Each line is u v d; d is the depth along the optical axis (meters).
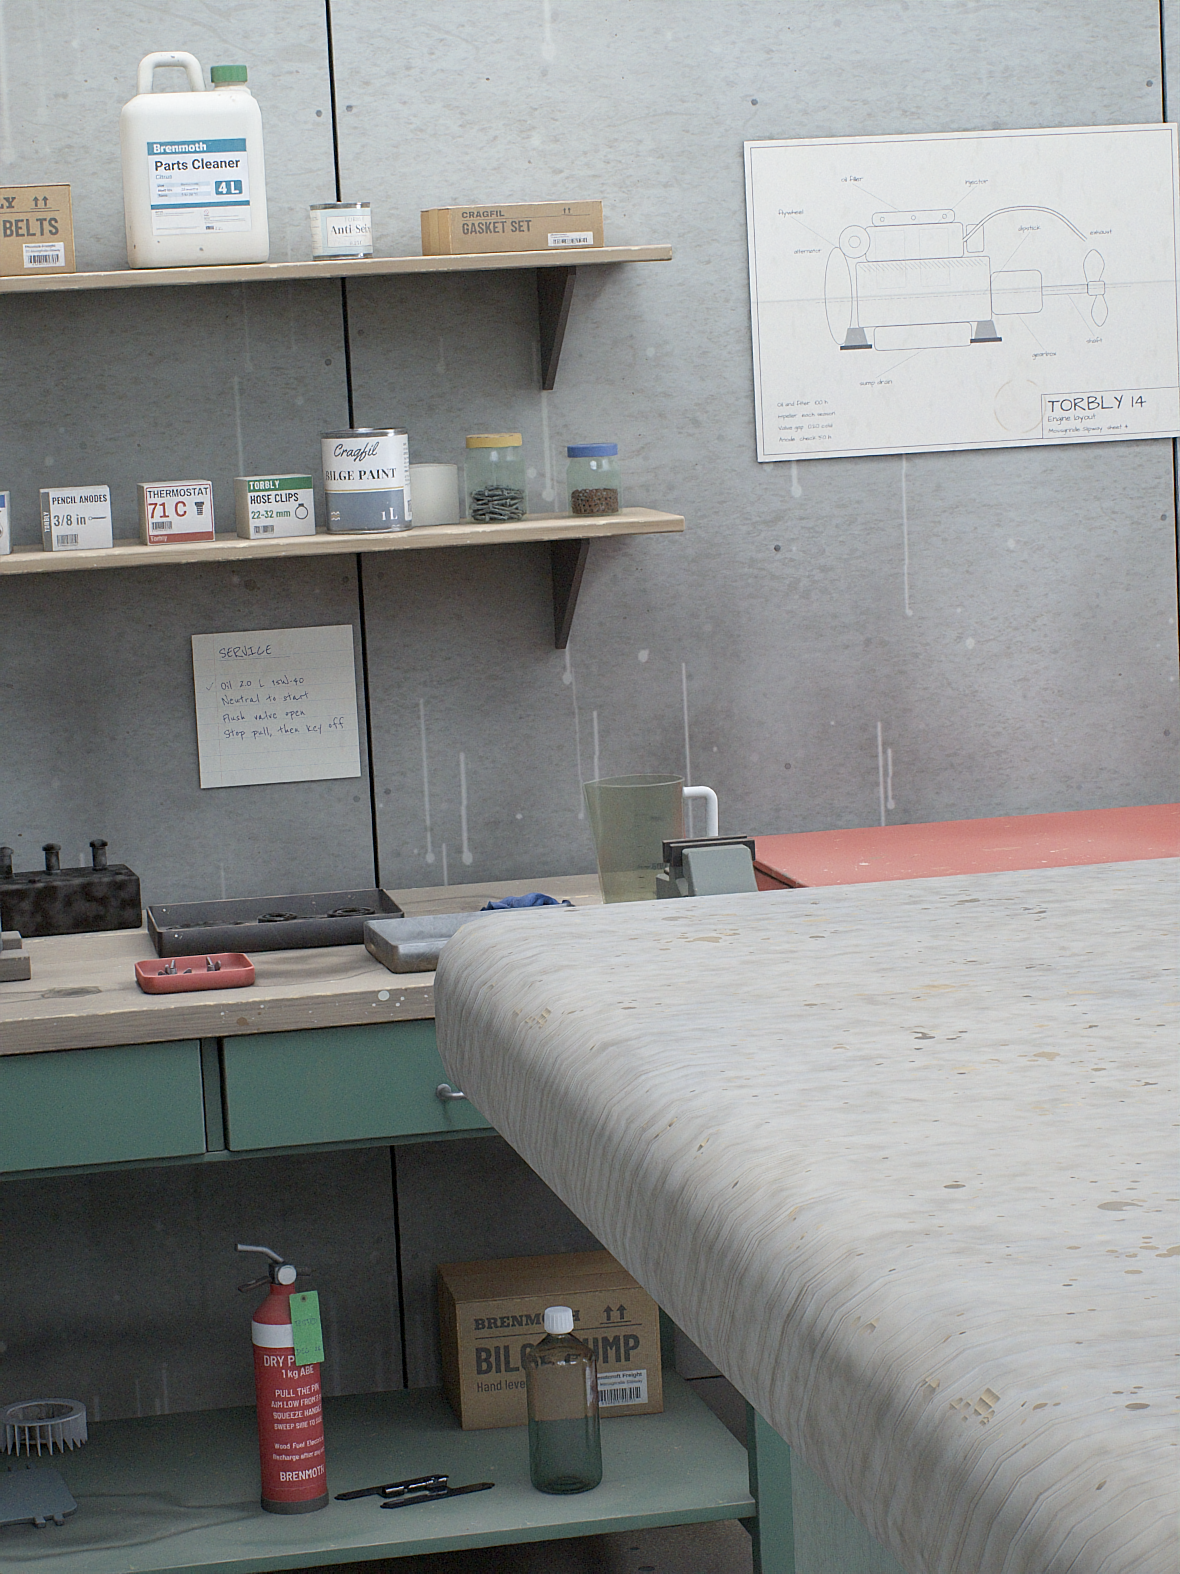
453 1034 0.704
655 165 5.268
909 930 0.682
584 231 5.054
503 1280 5.178
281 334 5.193
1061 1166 0.502
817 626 5.387
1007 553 5.430
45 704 5.187
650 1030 0.605
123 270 5.142
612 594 5.324
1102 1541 0.374
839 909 0.707
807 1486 0.684
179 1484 4.945
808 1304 0.473
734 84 5.277
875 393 5.361
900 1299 0.450
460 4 5.191
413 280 5.221
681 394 5.311
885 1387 0.440
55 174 5.111
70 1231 5.275
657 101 5.259
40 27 5.085
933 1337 0.436
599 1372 5.128
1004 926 0.681
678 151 5.272
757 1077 0.566
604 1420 5.128
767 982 0.640
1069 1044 0.578
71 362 5.143
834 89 5.306
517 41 5.212
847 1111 0.541
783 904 0.716
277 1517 4.793
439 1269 5.258
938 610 5.419
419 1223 5.371
